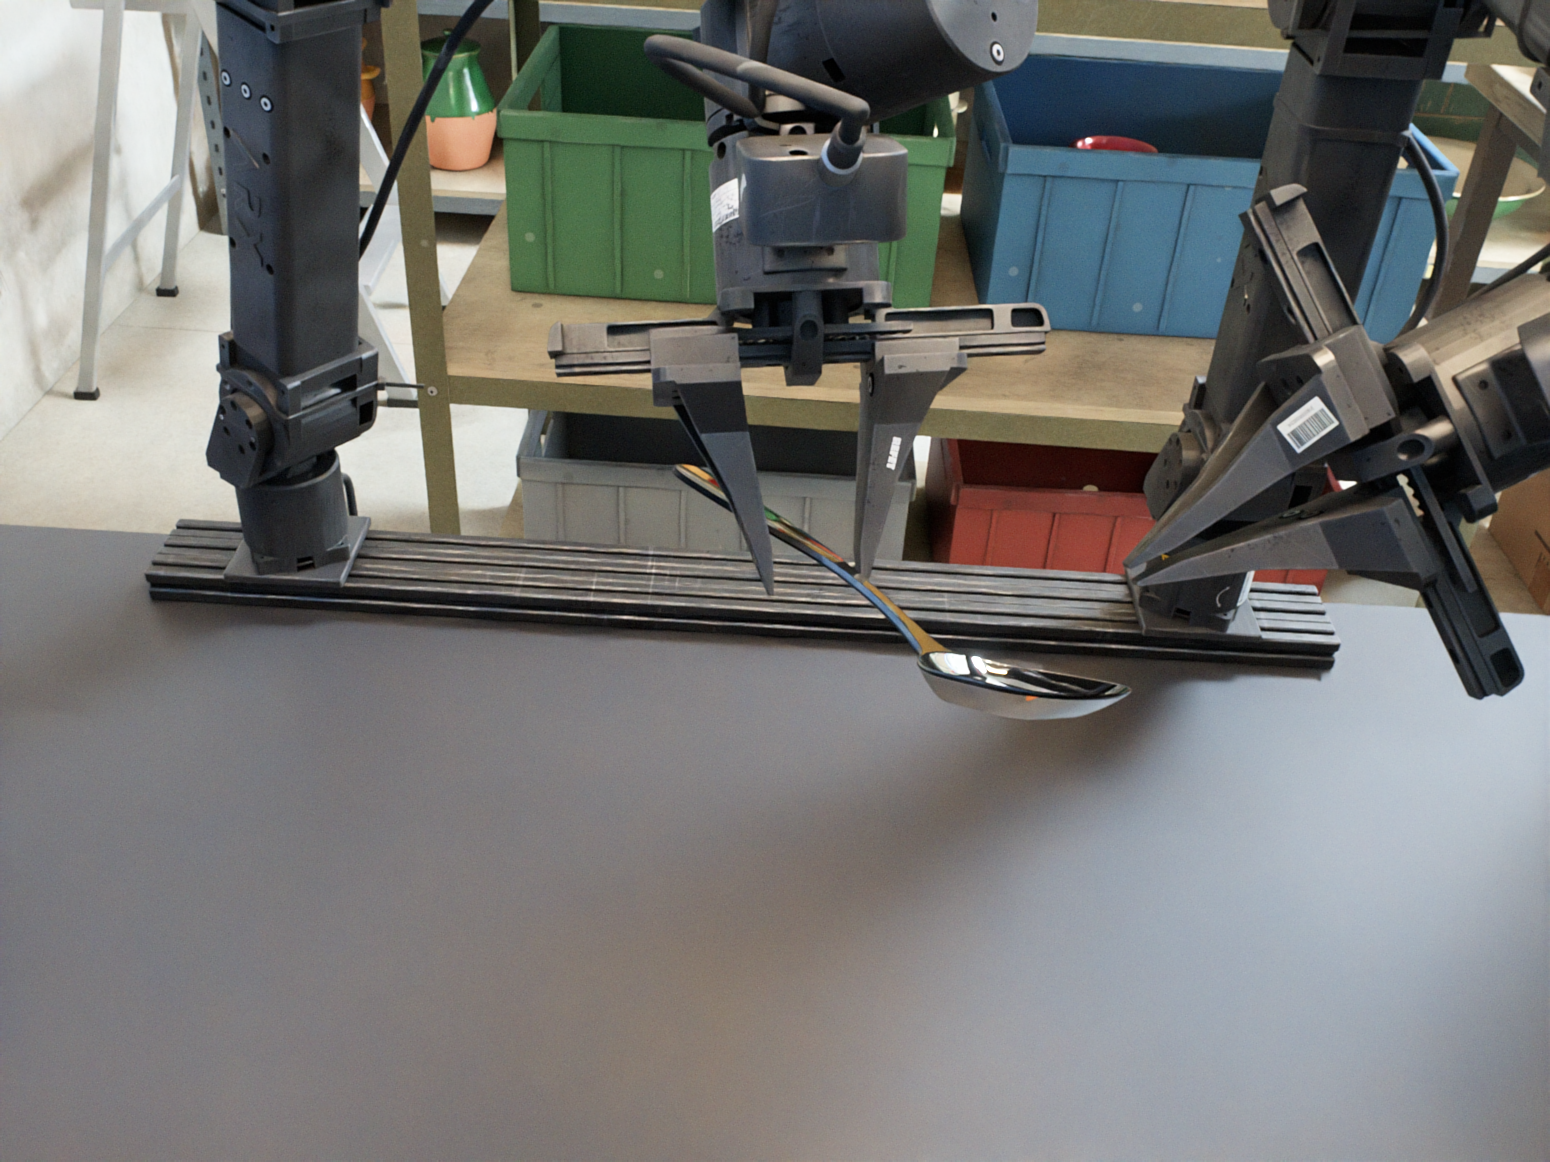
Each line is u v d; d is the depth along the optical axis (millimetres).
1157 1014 672
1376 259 1700
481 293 1772
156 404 2678
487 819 752
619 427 2267
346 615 884
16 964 663
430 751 791
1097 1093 636
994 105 1748
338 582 868
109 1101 608
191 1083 618
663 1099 623
